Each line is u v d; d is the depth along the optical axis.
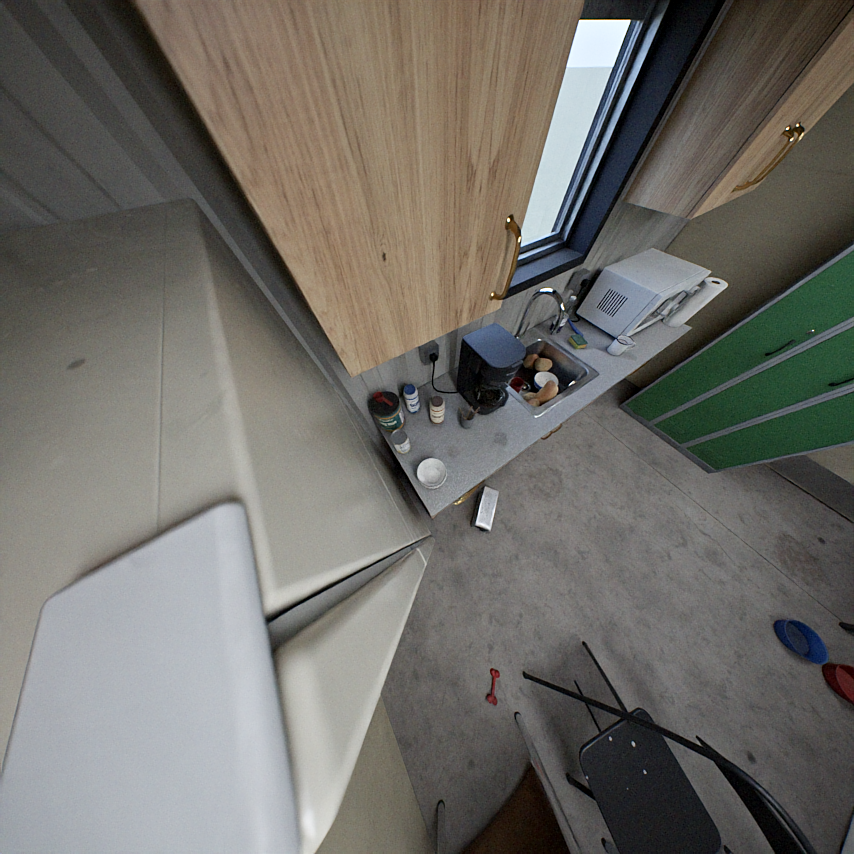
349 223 0.249
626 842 0.686
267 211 0.208
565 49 0.241
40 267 0.203
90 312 0.161
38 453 0.101
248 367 0.158
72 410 0.114
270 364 0.211
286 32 0.152
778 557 1.422
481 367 0.792
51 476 0.095
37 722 0.051
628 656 1.212
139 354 0.135
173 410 0.111
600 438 1.896
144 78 0.256
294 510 0.112
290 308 0.520
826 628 1.245
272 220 0.214
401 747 1.074
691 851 0.676
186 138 0.296
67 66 0.235
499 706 1.133
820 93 0.622
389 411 0.817
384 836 0.768
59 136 0.253
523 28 0.212
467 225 0.329
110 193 0.295
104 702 0.052
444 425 0.965
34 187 0.266
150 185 0.306
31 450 0.102
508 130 0.268
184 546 0.068
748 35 0.553
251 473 0.097
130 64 0.247
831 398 1.098
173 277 0.185
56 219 0.289
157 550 0.068
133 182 0.298
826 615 1.273
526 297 1.031
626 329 1.140
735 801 0.970
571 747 1.059
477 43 0.203
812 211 1.097
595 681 1.167
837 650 1.199
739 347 1.264
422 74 0.199
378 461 0.754
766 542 1.467
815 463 1.509
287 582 0.081
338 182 0.220
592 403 2.087
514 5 0.199
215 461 0.096
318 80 0.172
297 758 0.058
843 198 1.026
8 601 0.072
